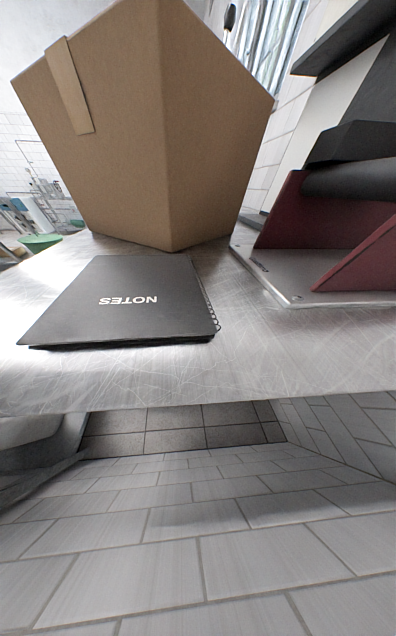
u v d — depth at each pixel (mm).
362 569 186
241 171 259
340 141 137
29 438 479
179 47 116
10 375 92
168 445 658
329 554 205
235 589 175
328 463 456
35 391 86
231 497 334
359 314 147
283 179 434
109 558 219
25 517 314
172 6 102
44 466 516
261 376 96
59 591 184
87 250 265
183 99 138
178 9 105
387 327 134
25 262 219
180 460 551
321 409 508
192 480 412
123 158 186
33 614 165
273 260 228
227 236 366
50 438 572
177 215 219
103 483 427
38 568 212
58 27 1605
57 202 2979
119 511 314
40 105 196
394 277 145
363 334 126
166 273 182
